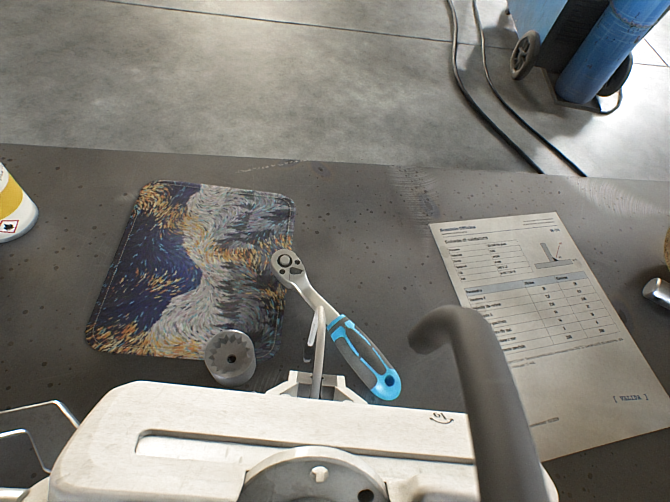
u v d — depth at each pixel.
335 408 0.194
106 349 0.382
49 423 0.328
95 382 0.366
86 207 0.464
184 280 0.434
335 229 0.505
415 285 0.480
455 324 0.059
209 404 0.182
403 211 0.540
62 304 0.400
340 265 0.478
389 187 0.560
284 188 0.528
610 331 0.488
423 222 0.535
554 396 0.431
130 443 0.150
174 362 0.387
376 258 0.492
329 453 0.140
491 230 0.546
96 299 0.408
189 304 0.420
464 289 0.487
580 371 0.452
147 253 0.444
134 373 0.376
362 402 0.218
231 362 0.396
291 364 0.405
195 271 0.442
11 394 0.351
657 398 0.450
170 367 0.384
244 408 0.183
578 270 0.533
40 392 0.355
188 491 0.132
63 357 0.373
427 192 0.566
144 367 0.380
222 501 0.131
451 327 0.060
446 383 0.421
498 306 0.482
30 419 0.328
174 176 0.509
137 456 0.144
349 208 0.527
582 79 1.924
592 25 1.994
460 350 0.054
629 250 0.570
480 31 2.424
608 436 0.417
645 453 0.414
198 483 0.135
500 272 0.510
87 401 0.357
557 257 0.539
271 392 0.215
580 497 0.381
